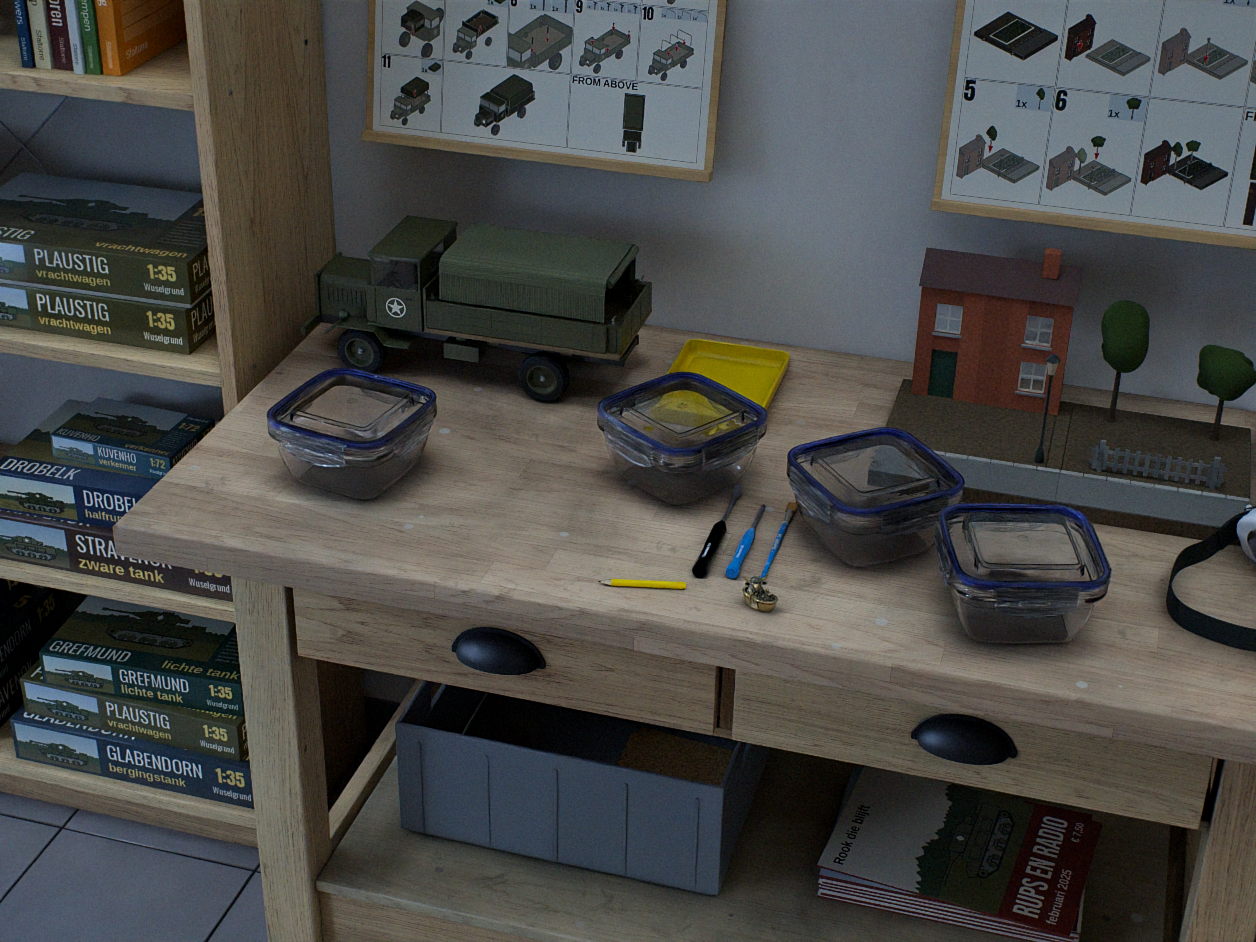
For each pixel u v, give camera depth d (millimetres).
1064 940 2154
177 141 2488
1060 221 2118
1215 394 2091
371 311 2236
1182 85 2050
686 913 2202
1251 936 1878
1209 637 1820
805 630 1823
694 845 2184
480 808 2253
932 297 2154
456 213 2421
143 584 2476
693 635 1825
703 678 1917
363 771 2442
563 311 2157
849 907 2215
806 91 2213
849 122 2216
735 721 1931
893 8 2138
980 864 2226
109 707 2625
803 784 2410
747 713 1922
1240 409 2240
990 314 2144
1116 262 2204
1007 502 2024
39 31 2134
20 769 2689
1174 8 2028
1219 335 2211
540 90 2250
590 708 1977
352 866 2261
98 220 2349
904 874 2208
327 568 1915
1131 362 2111
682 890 2235
